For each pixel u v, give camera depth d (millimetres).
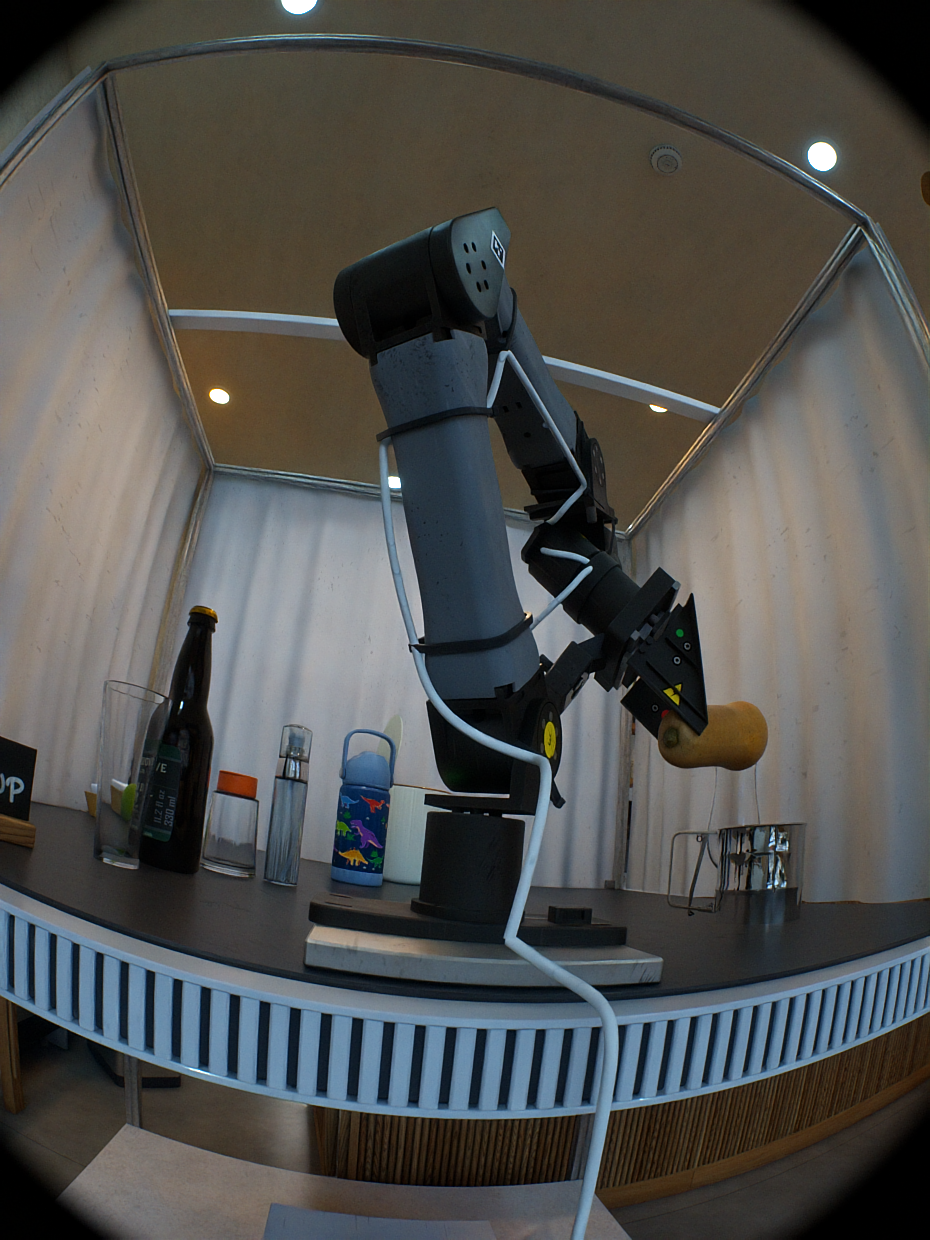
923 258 1621
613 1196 1097
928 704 513
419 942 282
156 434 1085
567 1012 221
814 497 784
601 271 2285
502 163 1864
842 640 700
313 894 552
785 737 789
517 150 1800
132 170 626
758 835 509
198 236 2206
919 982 231
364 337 333
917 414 530
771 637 881
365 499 1462
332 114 1686
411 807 933
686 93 1421
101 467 870
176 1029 188
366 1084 192
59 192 513
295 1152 1309
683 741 439
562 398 491
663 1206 1053
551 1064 203
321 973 236
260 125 1707
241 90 1546
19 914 184
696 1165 1143
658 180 1802
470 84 1555
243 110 1632
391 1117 1123
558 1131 1153
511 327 404
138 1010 185
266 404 3366
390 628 1377
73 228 588
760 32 1087
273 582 1365
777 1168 1102
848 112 1216
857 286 626
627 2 1149
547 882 1258
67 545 794
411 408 333
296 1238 498
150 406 1011
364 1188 900
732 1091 1229
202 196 2001
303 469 3998
